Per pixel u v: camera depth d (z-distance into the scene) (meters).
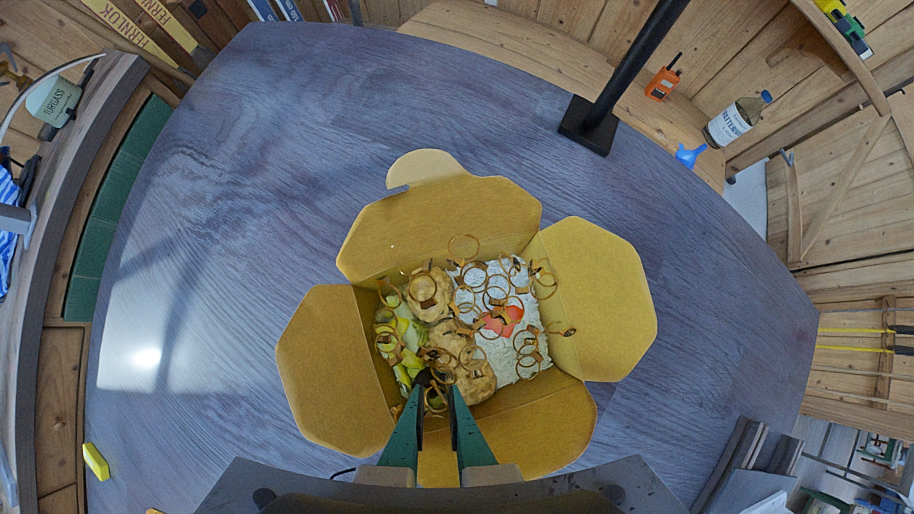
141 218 0.239
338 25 0.292
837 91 0.183
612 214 0.256
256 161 0.254
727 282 0.250
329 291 0.157
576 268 0.162
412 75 0.275
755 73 0.337
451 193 0.142
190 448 0.195
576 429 0.136
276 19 0.585
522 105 0.272
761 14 0.212
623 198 0.259
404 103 0.268
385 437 0.152
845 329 0.447
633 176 0.264
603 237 0.141
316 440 0.114
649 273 0.248
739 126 0.416
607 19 0.502
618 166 0.265
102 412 0.177
